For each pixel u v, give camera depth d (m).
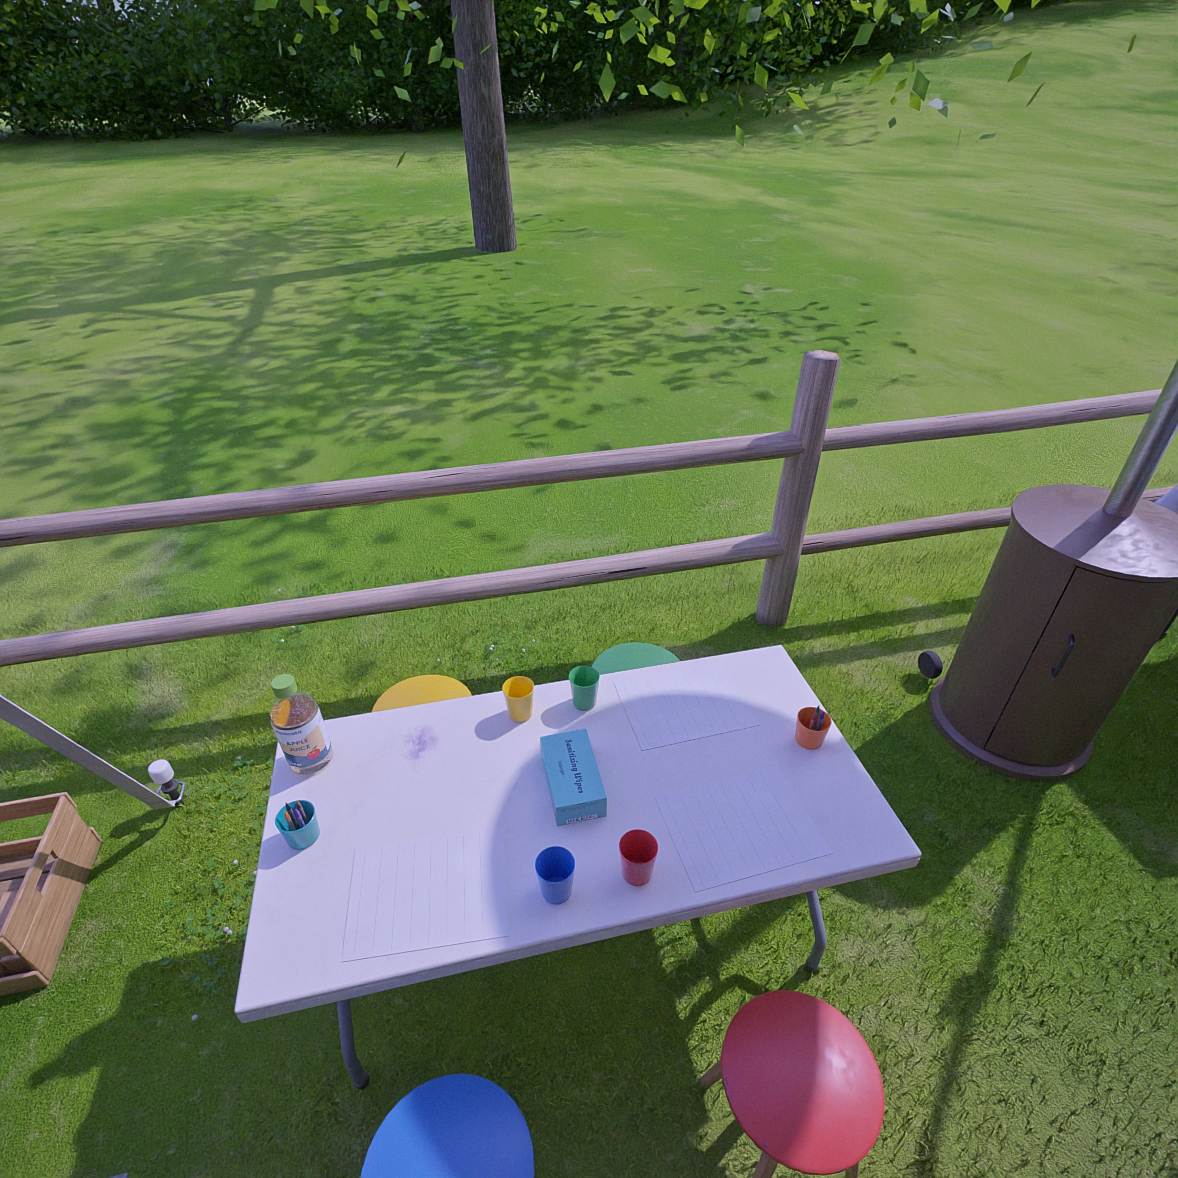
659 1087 1.480
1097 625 1.764
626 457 2.129
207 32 18.004
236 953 1.707
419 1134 1.168
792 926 1.752
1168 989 1.629
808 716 1.536
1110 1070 1.500
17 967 1.636
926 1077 1.487
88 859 1.878
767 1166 1.212
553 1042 1.549
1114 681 1.873
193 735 2.254
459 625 2.688
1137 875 1.856
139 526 1.899
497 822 1.373
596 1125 1.428
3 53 17.686
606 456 2.118
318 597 2.235
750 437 2.220
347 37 18.853
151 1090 1.481
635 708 1.610
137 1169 1.375
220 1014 1.598
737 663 1.730
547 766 1.407
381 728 1.568
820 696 2.382
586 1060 1.521
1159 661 2.510
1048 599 1.805
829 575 2.936
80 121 20.559
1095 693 1.893
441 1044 1.547
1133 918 1.764
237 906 1.779
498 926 1.207
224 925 1.763
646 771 1.469
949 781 2.100
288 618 2.187
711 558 2.423
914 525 2.584
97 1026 1.580
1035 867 1.865
